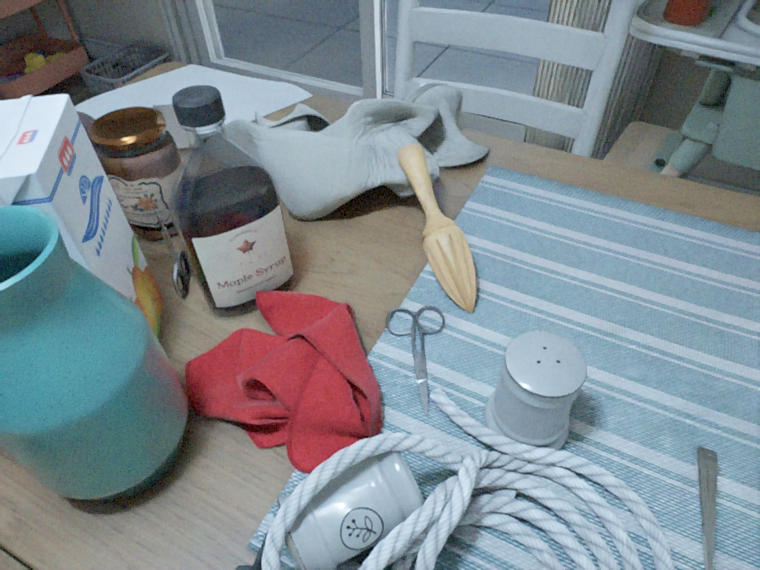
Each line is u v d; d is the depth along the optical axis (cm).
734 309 46.1
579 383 32.6
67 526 34.8
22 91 209.4
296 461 36.9
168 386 33.9
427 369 42.4
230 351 43.0
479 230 53.8
